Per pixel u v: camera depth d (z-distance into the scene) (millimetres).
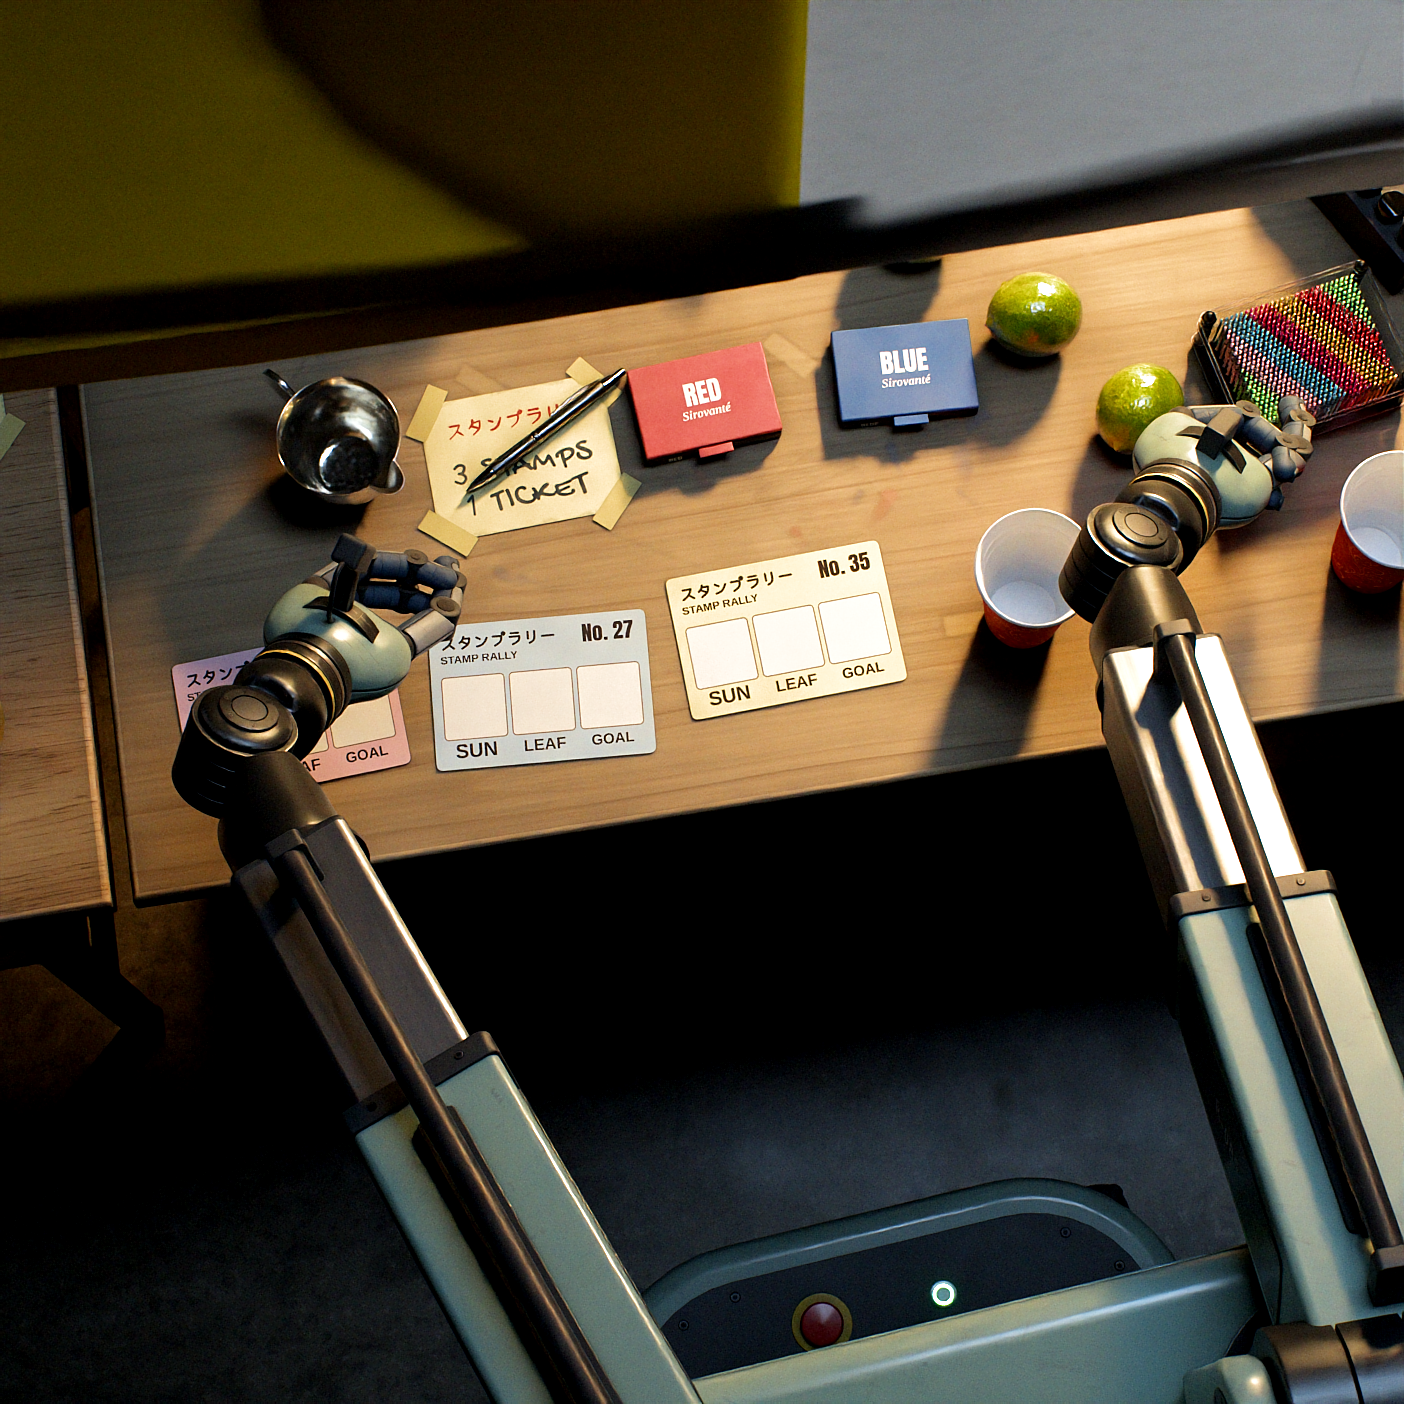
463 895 2546
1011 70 706
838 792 2057
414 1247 1496
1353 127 772
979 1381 1560
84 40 623
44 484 2112
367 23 632
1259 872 1574
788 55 680
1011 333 2085
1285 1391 1389
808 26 668
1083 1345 1564
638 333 2135
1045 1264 2402
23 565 2097
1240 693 1718
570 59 664
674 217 755
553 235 754
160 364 793
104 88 642
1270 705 2063
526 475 2109
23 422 2122
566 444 2114
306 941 1619
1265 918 1555
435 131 688
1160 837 1654
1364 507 2062
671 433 2098
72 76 636
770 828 2555
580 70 671
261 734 1717
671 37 660
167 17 619
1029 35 690
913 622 2081
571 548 2096
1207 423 1960
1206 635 1749
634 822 2049
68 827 2050
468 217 736
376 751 2060
